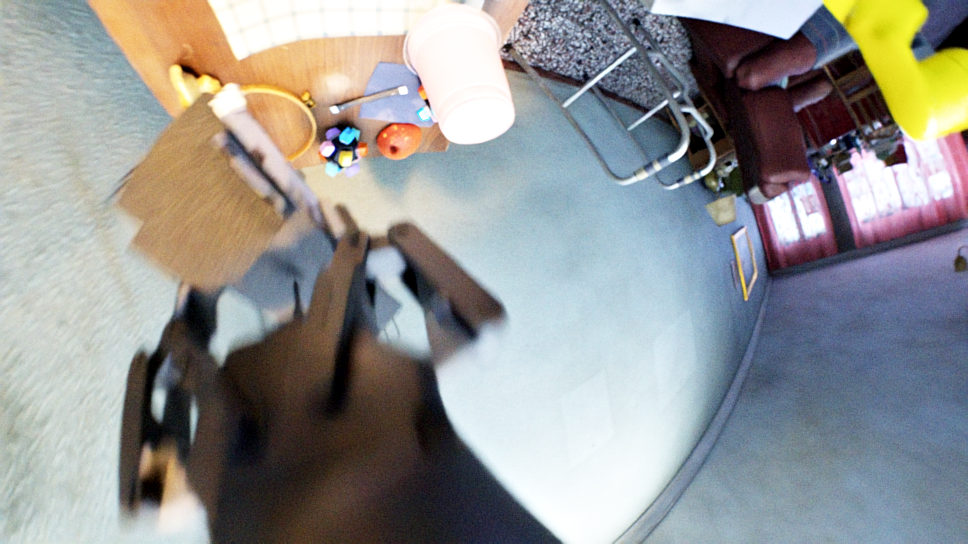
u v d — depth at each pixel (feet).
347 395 0.171
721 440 3.348
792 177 1.598
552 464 2.293
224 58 0.449
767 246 10.251
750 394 3.992
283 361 0.179
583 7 2.460
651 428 2.989
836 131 2.406
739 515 1.546
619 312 3.115
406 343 2.099
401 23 0.659
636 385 3.002
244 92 0.603
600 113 4.174
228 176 0.187
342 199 2.149
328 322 0.195
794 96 1.864
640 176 2.212
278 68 0.620
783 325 5.510
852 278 3.961
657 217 4.074
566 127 3.579
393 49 0.769
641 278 3.460
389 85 0.949
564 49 3.347
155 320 0.506
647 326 3.313
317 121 0.991
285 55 0.585
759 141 1.855
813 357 3.174
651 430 2.982
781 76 1.328
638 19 2.569
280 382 0.164
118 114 0.275
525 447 2.240
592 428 2.584
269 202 0.241
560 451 2.365
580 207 3.234
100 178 0.253
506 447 2.173
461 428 2.077
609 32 2.938
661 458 2.983
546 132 3.355
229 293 1.203
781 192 1.913
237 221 0.215
